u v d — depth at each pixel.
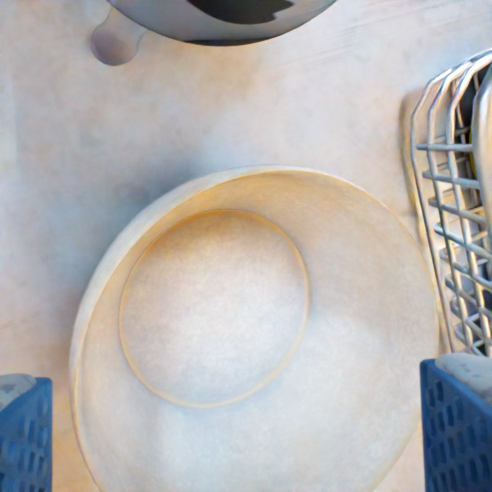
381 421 0.210
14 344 0.206
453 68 0.251
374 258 0.217
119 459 0.188
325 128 0.241
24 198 0.205
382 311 0.220
